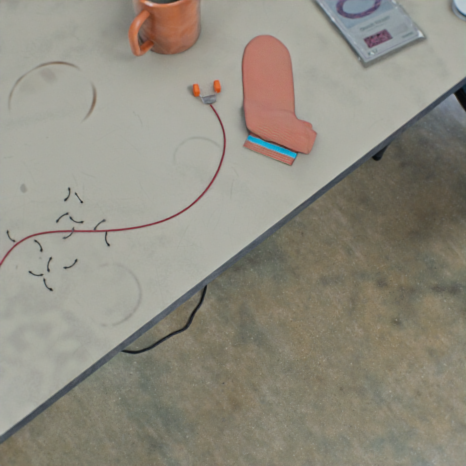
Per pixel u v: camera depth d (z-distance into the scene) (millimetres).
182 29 850
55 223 807
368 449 1439
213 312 1538
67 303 773
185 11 823
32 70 881
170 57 891
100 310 771
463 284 1572
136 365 1493
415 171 1670
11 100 865
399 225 1620
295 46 901
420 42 909
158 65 886
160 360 1498
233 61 890
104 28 906
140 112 861
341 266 1581
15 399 734
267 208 819
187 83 877
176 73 882
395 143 1696
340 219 1622
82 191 822
